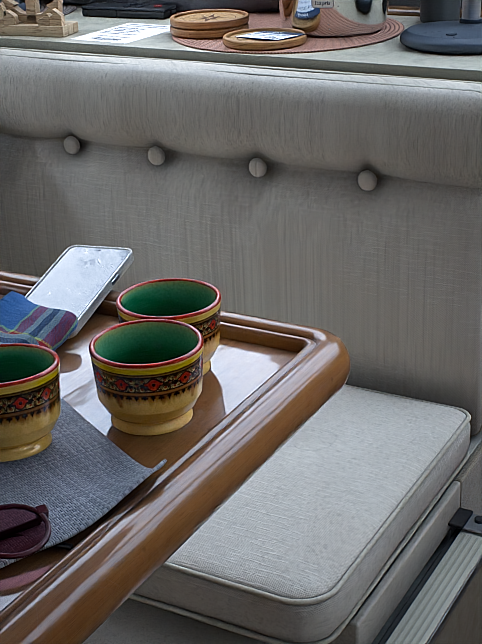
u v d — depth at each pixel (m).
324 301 1.593
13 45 1.791
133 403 0.930
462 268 1.481
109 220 1.722
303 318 1.620
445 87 1.427
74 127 1.701
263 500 1.329
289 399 0.981
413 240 1.498
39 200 1.773
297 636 1.194
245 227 1.616
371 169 1.523
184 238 1.667
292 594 1.185
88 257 1.236
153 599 1.277
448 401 1.567
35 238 1.801
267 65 1.594
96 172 1.716
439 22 1.641
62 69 1.681
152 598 1.277
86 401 1.011
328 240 1.557
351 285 1.564
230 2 1.892
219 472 0.886
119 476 0.883
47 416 0.908
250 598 1.201
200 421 0.971
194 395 0.951
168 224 1.676
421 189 1.485
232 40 1.617
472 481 1.539
